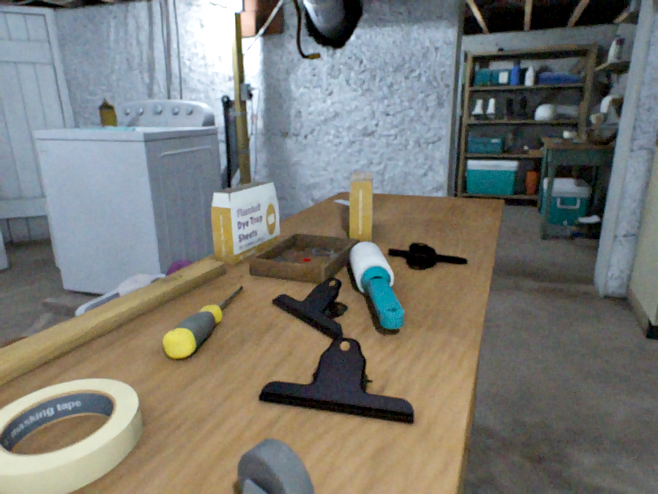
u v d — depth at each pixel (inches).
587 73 192.96
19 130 150.86
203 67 131.52
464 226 40.41
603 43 191.37
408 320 22.83
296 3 66.97
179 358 19.40
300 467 10.27
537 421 67.04
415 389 17.29
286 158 129.61
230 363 19.22
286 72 122.81
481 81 202.48
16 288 119.90
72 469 12.86
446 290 26.48
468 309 23.99
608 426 66.05
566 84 186.72
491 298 109.28
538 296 110.14
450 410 16.10
